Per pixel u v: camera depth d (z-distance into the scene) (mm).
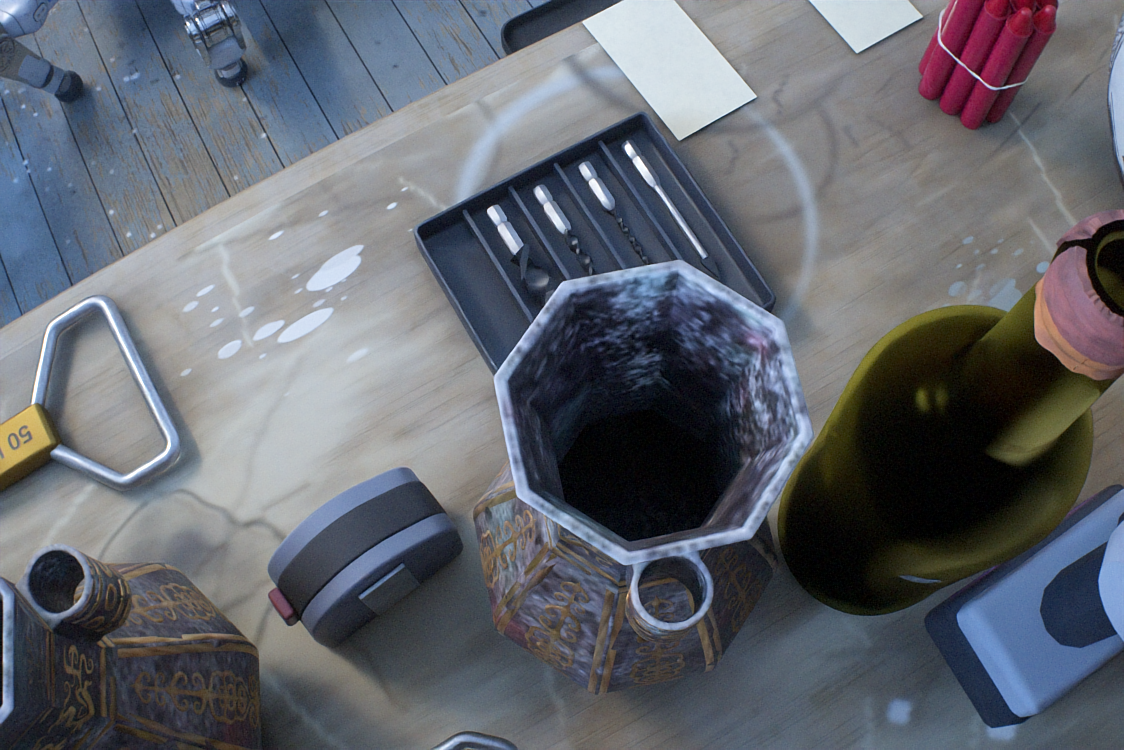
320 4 1684
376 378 546
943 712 495
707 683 501
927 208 575
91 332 553
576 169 576
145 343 551
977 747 490
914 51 606
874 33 607
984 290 561
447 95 595
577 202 562
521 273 549
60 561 338
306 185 578
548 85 597
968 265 565
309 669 502
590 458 498
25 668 286
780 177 580
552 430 330
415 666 503
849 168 582
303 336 552
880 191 578
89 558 333
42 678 303
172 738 375
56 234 1563
